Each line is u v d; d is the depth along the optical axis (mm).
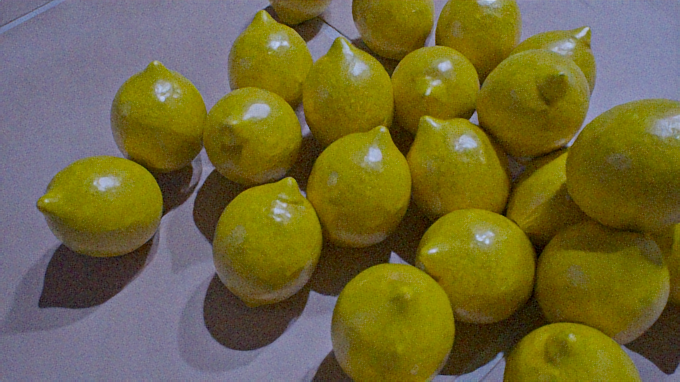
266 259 286
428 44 448
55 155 407
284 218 289
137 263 353
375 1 395
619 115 250
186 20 483
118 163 326
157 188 341
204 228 365
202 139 363
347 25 467
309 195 318
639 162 236
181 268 349
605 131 250
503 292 275
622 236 254
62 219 305
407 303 241
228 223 294
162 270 349
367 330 247
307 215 299
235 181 345
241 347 319
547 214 303
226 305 334
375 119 347
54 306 340
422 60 349
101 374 315
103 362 319
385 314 245
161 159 348
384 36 403
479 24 375
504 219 293
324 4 448
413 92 346
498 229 282
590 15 455
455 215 293
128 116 334
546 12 461
